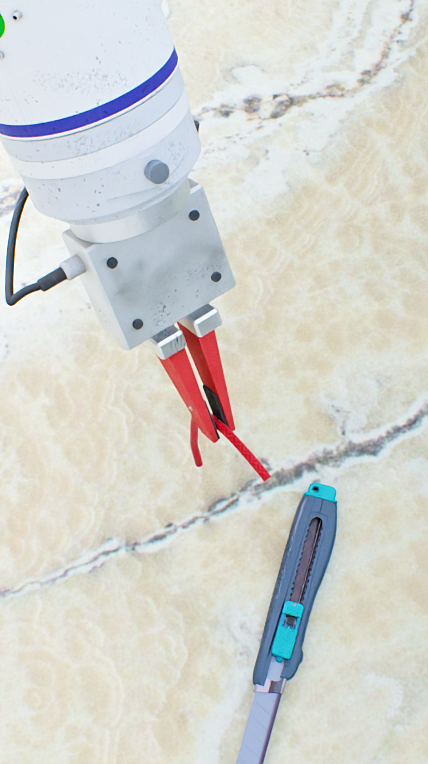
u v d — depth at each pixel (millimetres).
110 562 828
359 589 815
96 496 849
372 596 813
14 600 818
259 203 949
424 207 944
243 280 920
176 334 635
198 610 812
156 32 527
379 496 843
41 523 841
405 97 991
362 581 817
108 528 838
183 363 651
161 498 847
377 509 839
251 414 872
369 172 959
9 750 775
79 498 848
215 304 912
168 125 545
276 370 887
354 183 955
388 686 786
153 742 775
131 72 519
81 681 793
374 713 779
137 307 615
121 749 773
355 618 807
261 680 780
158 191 555
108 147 532
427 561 822
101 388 884
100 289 599
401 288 914
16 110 523
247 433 866
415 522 834
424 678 788
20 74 508
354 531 833
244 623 807
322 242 933
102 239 582
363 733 774
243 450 676
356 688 787
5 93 519
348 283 917
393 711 779
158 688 790
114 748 774
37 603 816
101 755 772
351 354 891
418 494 843
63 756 772
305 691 787
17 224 614
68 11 491
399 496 843
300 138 975
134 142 536
